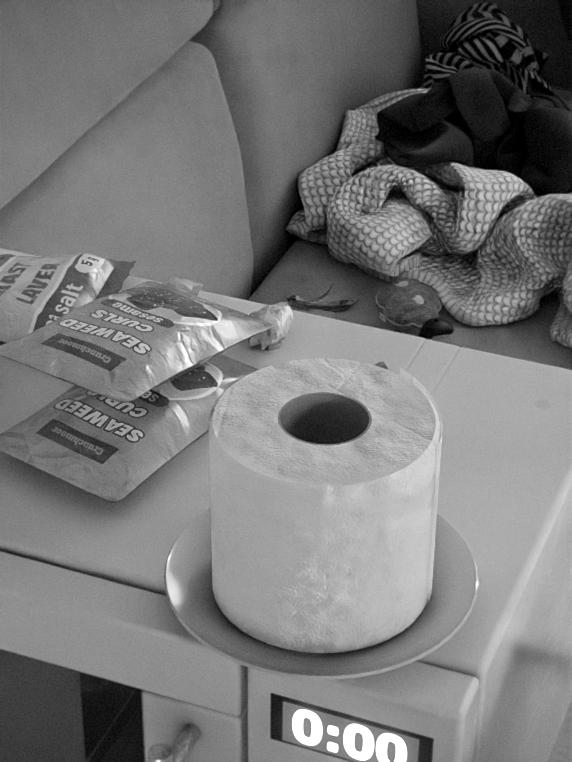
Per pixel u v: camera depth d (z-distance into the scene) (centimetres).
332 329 115.4
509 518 99.5
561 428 106.6
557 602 107.2
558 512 100.7
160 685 93.8
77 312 105.8
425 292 247.1
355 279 257.7
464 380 110.7
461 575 93.0
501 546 97.5
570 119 257.7
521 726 104.3
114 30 220.2
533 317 250.0
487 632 91.9
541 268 246.3
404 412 88.2
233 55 251.0
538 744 112.3
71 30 212.9
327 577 85.9
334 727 90.6
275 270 260.1
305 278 257.8
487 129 263.8
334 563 85.5
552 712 115.2
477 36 306.0
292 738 92.1
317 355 112.9
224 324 107.7
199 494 101.1
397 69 305.0
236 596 89.0
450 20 315.8
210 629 89.6
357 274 258.8
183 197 235.0
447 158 257.3
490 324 245.5
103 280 117.7
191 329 105.3
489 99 264.2
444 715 87.6
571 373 111.5
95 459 100.6
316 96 272.6
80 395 104.1
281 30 261.6
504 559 96.6
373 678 89.3
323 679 89.4
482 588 94.7
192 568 93.6
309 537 84.7
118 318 105.1
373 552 85.7
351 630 87.9
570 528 105.9
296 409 89.3
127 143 223.2
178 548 94.4
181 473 102.7
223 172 245.2
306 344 113.9
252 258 258.0
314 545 84.9
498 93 265.0
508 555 96.9
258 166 258.6
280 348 113.5
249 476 84.1
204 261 242.4
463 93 262.4
